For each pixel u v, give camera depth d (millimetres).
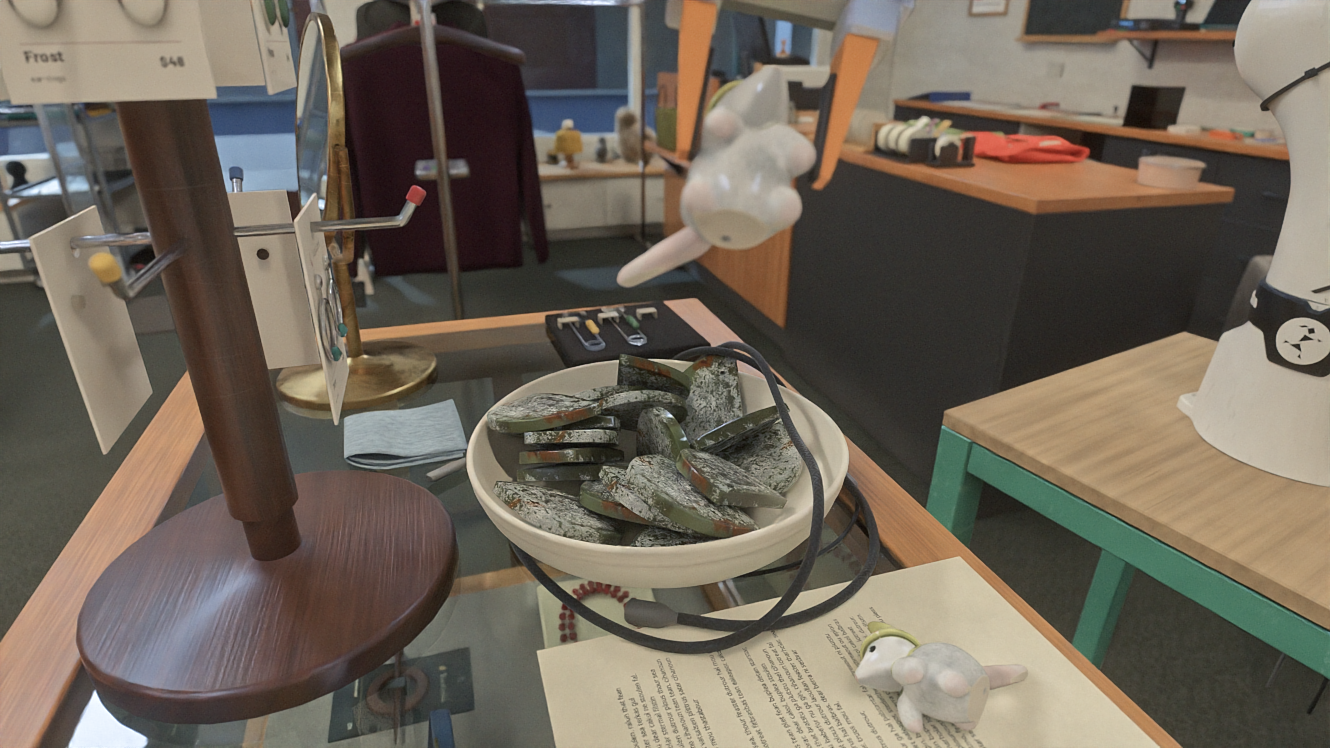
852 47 208
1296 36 518
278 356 379
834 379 2667
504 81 2015
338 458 2311
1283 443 573
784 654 340
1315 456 562
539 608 832
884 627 331
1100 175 1999
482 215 2139
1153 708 1445
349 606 342
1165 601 1731
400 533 394
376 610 341
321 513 407
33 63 229
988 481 654
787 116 215
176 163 280
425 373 608
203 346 309
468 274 4170
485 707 705
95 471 2220
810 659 337
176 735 1368
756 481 413
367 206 2023
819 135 210
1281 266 569
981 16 4738
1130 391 722
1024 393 716
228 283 306
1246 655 1571
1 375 2862
